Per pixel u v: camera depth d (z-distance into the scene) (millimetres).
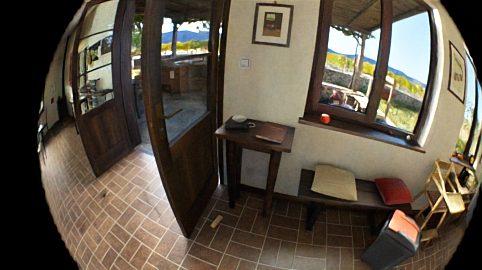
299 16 977
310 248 1245
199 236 1250
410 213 1455
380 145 1243
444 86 804
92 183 1352
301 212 1599
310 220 1344
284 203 1690
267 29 1061
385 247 891
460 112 789
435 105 934
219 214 1490
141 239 1057
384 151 1254
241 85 1308
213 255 1119
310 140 1382
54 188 803
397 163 1263
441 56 713
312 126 1326
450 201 636
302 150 1439
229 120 1329
